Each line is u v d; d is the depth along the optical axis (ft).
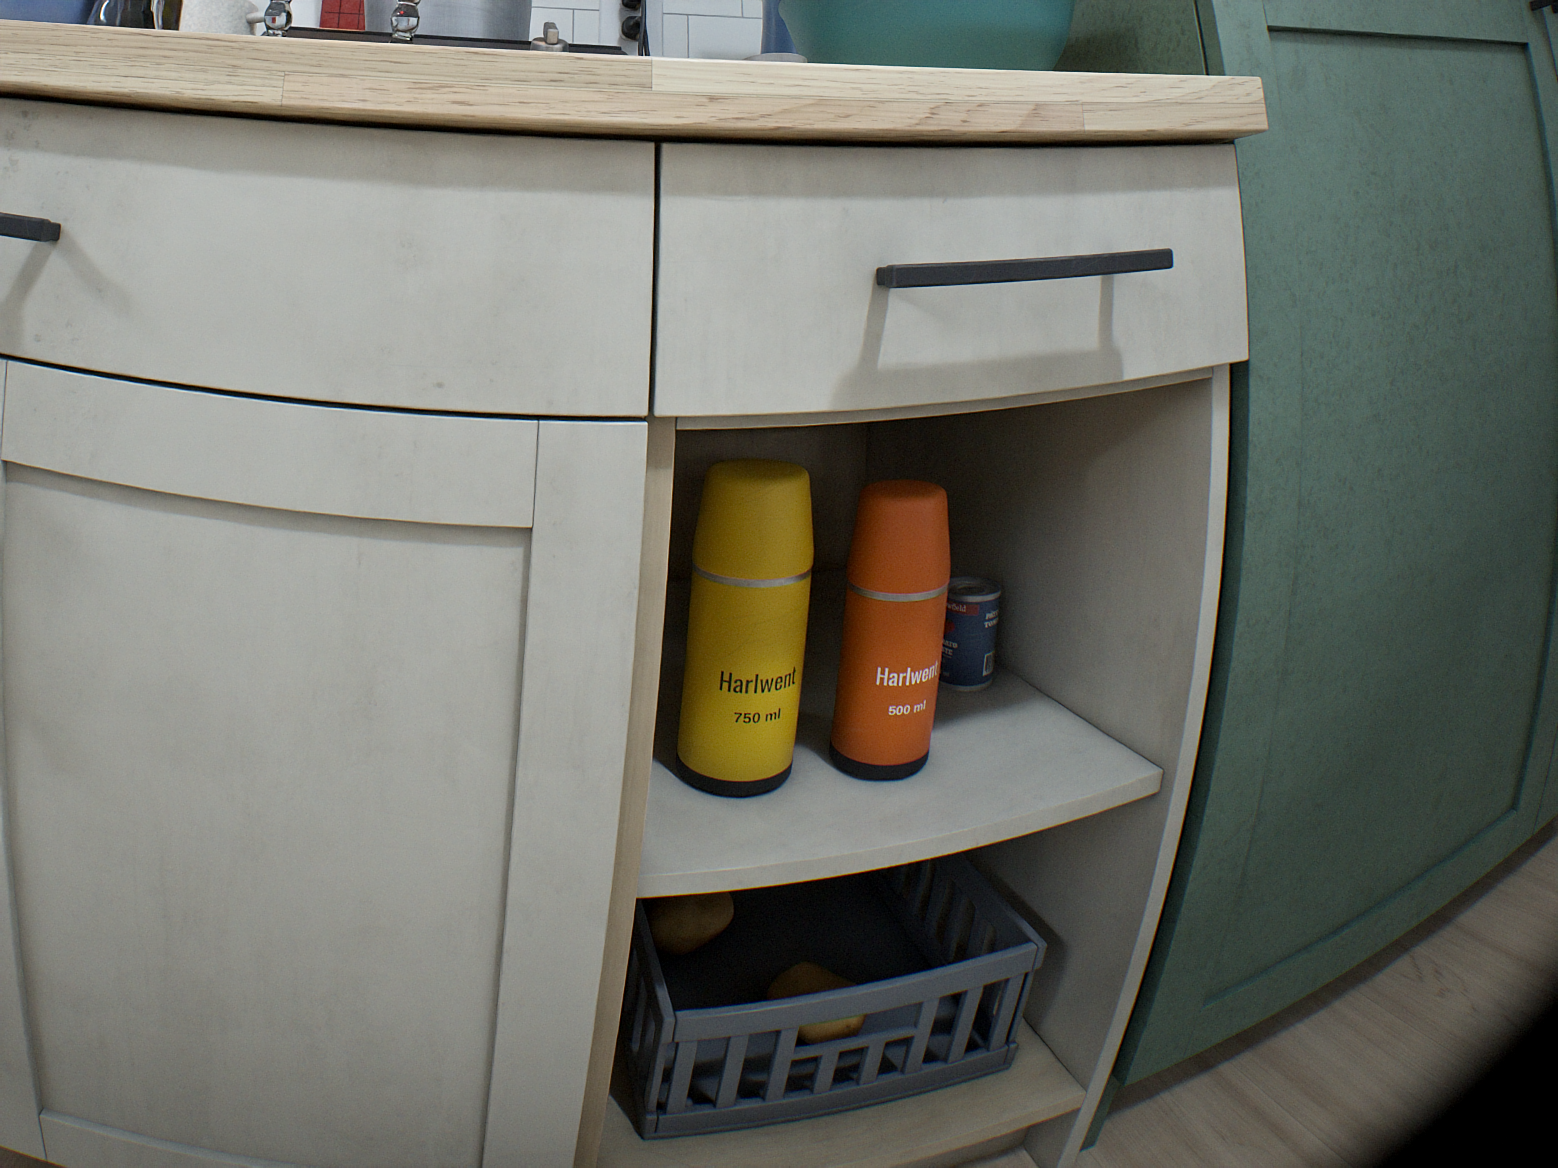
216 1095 0.861
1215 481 1.285
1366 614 1.150
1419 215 1.460
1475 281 1.391
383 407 1.376
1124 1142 0.676
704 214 1.428
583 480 1.292
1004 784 1.237
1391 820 0.918
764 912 1.762
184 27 2.968
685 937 1.604
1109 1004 0.882
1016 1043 0.958
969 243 1.404
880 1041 1.010
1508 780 0.853
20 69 1.428
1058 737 1.366
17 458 1.283
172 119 1.477
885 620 1.490
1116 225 1.405
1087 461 1.709
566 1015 0.942
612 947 1.041
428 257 1.407
